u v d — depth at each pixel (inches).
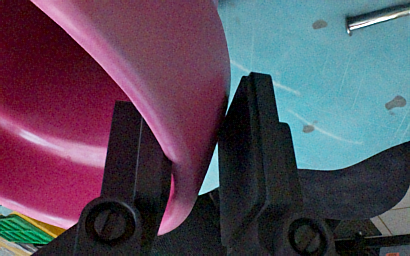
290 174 3.71
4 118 6.59
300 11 7.50
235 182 3.85
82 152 6.66
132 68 2.51
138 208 3.13
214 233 37.39
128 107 3.77
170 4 2.88
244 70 9.23
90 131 6.73
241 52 8.81
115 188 3.21
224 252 37.69
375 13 7.00
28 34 7.03
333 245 3.08
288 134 4.01
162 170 3.06
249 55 8.81
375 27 7.24
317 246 3.07
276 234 3.18
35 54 7.07
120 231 2.80
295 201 3.53
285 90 9.35
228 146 4.31
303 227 3.15
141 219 2.87
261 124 3.59
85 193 6.29
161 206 3.21
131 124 3.65
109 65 2.46
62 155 6.77
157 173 3.03
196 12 3.18
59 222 6.06
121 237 2.82
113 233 2.77
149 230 3.06
